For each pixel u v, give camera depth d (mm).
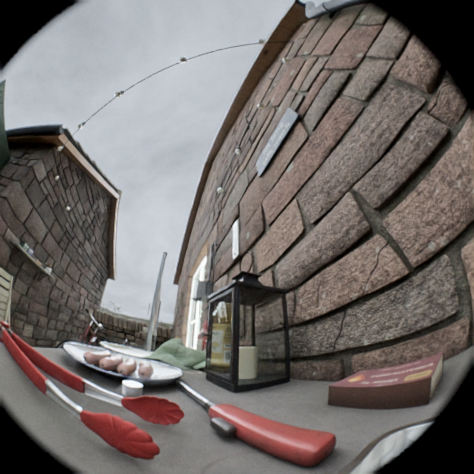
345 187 303
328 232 330
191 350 453
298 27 505
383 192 205
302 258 396
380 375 83
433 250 108
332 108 341
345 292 252
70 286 1917
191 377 300
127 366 194
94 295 2924
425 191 124
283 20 477
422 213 131
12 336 67
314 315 303
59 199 1393
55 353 144
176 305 3741
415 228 143
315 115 417
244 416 86
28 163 777
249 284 323
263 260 597
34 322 957
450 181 74
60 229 1540
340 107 309
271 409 124
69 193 1578
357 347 194
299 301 364
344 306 255
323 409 94
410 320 117
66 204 1568
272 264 535
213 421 83
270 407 131
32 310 962
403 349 109
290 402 137
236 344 252
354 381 101
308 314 322
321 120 401
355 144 274
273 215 592
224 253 1040
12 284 685
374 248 216
